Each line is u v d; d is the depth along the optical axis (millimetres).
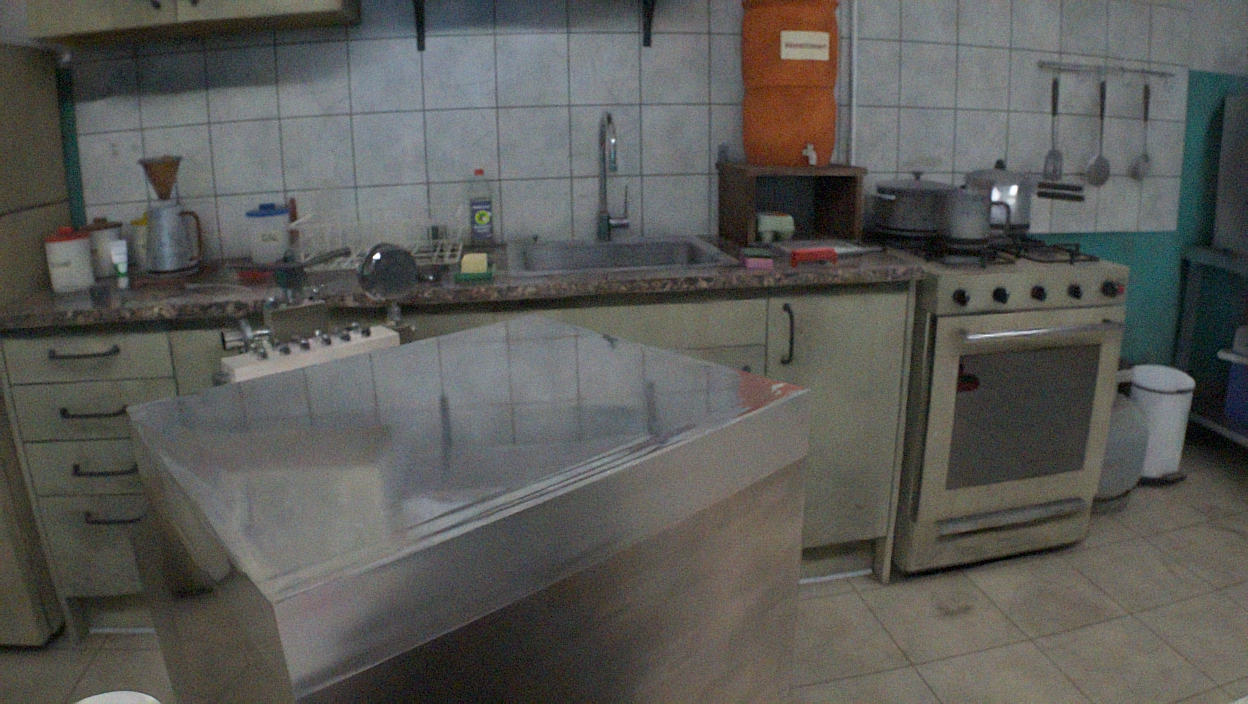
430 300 1666
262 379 966
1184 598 1896
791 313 1818
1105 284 1942
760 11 2009
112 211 2043
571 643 707
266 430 802
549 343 1113
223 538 583
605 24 2161
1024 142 2460
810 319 1867
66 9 1637
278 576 535
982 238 1954
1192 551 2117
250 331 1335
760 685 960
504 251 2111
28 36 1633
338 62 2064
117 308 1551
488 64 2135
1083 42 2413
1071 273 1925
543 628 679
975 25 2338
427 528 609
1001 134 2440
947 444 1971
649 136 2258
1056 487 2074
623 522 727
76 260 1728
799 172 2049
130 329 1604
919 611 1962
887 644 1839
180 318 1619
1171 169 2588
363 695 559
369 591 551
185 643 911
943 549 2064
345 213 2165
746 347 1856
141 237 1952
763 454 867
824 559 2117
